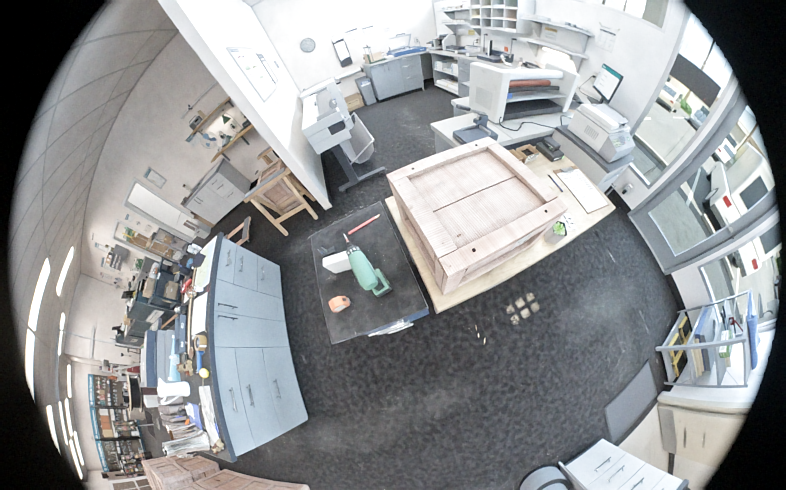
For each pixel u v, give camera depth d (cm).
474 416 101.5
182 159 177.2
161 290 160.3
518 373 106.4
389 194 200.3
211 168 225.7
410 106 287.5
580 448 59.5
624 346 80.7
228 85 64.9
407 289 67.8
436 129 96.2
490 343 121.5
